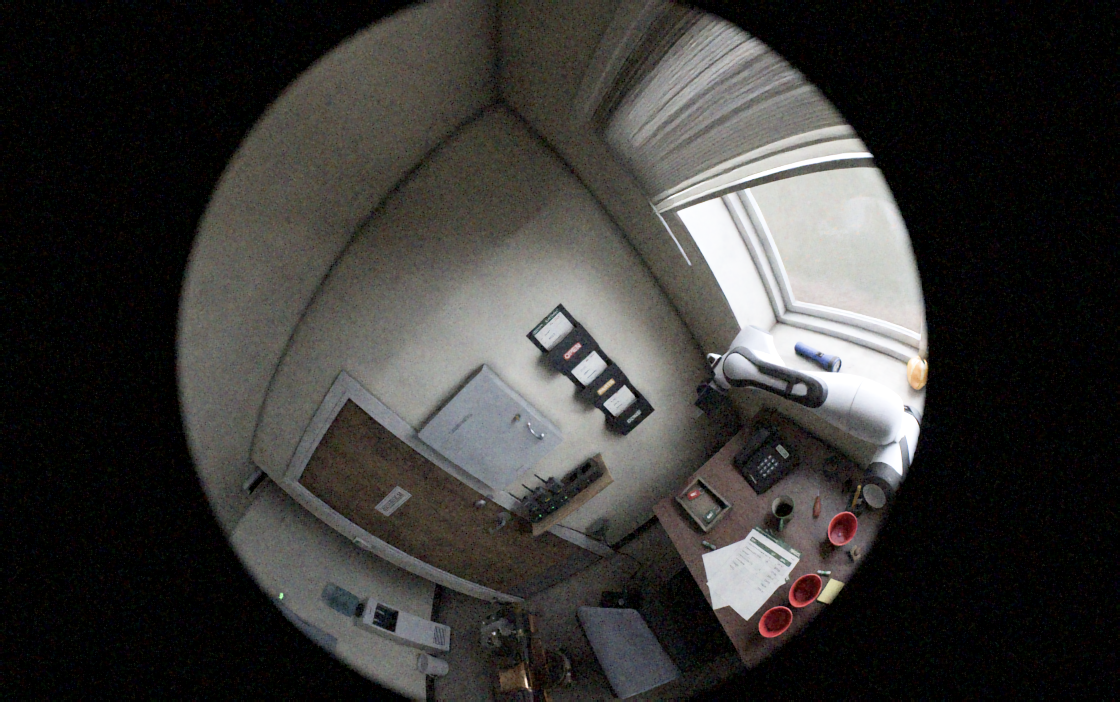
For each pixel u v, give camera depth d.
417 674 1.095
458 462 1.046
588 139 0.621
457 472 1.145
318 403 0.952
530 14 0.277
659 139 0.410
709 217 0.614
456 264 0.893
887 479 0.155
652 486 1.408
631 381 1.154
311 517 1.783
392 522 1.216
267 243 0.421
